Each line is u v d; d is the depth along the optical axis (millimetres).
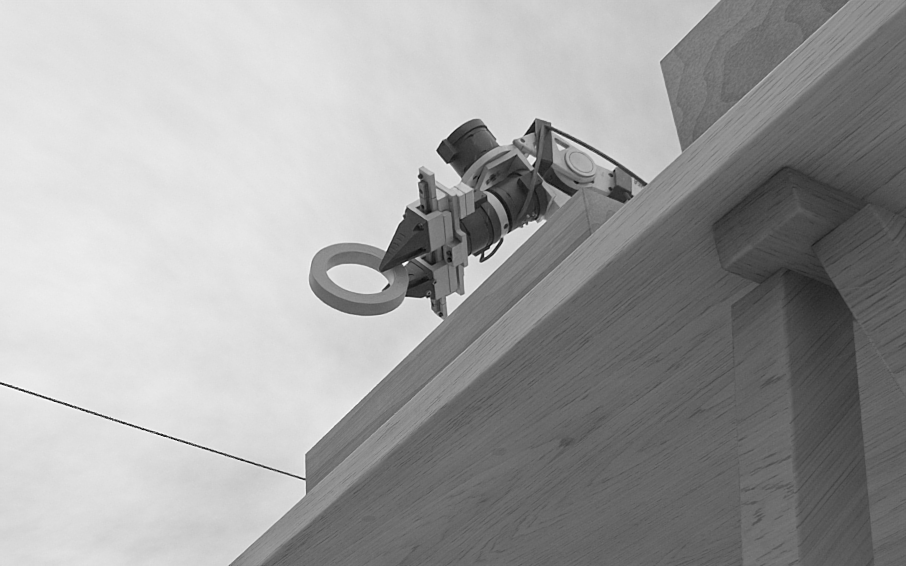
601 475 990
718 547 1107
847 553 660
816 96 638
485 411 905
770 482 673
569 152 1386
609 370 858
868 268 647
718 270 762
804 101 641
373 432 1092
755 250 692
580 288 780
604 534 1083
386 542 1096
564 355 842
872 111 647
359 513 1046
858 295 649
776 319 698
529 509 1041
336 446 1155
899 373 613
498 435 935
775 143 667
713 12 817
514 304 929
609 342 829
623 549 1110
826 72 627
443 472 985
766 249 691
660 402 895
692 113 812
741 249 696
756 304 716
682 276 767
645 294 783
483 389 879
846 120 652
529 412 906
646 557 1125
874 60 617
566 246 884
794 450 664
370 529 1073
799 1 744
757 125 665
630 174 1336
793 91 646
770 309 705
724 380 870
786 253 695
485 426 923
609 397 889
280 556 1120
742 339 719
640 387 877
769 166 682
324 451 1177
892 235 639
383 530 1075
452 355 996
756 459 687
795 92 644
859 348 836
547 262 901
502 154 1360
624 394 885
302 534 1081
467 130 1365
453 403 895
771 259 699
